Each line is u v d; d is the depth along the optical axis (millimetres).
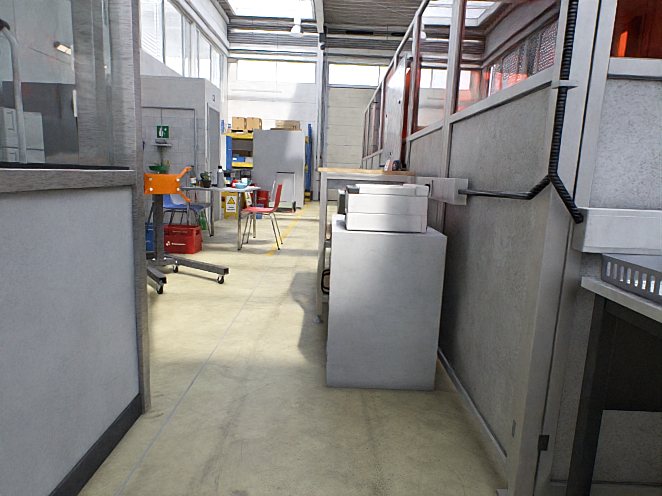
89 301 1341
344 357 2004
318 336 2651
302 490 1365
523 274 1348
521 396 1266
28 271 1063
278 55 14768
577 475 1130
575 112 1110
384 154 4609
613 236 1105
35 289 1091
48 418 1164
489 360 1598
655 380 1090
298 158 11259
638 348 1075
